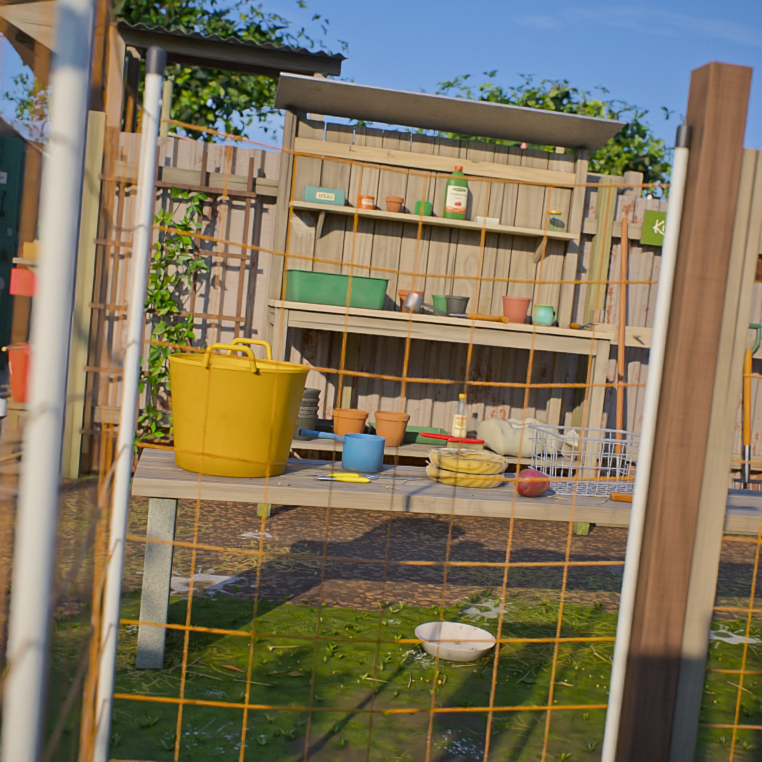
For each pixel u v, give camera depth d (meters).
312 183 4.243
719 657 2.671
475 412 4.578
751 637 2.901
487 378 4.576
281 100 4.122
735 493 2.765
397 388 4.506
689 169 1.286
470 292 4.415
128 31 4.212
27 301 9.093
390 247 4.330
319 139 4.231
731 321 1.302
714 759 2.031
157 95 1.158
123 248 4.243
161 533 2.177
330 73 4.384
